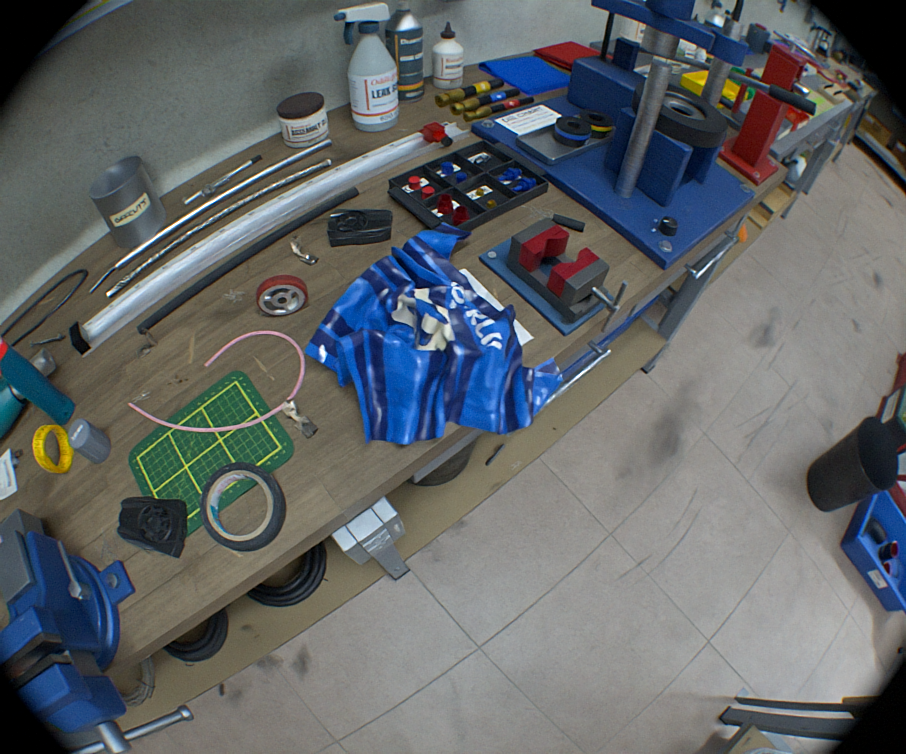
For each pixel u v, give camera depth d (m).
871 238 2.115
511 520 1.335
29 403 0.490
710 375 1.569
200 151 0.681
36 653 0.229
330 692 1.086
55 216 0.544
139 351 0.523
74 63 0.378
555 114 0.752
